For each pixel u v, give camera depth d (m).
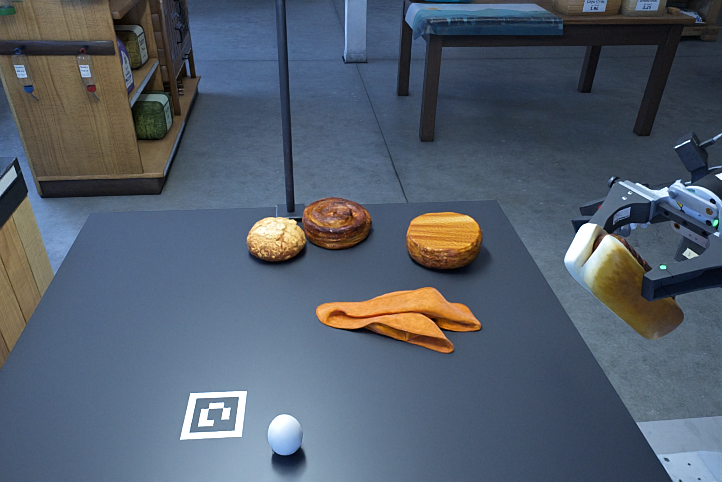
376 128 3.655
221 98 4.053
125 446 0.737
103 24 2.405
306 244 1.139
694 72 4.843
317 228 1.110
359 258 1.103
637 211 0.554
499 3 3.483
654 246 2.566
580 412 0.800
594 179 3.114
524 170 3.189
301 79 4.458
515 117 3.874
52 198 2.802
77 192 2.804
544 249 2.525
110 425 0.764
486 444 0.752
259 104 3.970
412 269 1.076
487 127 3.712
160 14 3.123
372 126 3.682
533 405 0.809
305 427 0.768
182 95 3.729
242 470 0.711
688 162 0.802
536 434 0.767
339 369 0.858
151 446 0.738
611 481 0.711
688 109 4.077
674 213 0.537
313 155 3.291
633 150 3.453
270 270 1.063
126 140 2.682
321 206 1.169
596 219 0.542
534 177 3.119
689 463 1.056
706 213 0.516
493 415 0.792
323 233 1.107
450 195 2.924
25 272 1.294
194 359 0.868
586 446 0.753
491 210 1.271
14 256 1.247
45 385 0.819
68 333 0.910
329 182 3.014
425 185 3.010
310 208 1.171
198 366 0.856
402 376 0.849
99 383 0.824
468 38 3.194
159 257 1.090
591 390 0.835
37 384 0.821
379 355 0.884
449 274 1.066
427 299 0.943
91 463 0.715
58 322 0.931
